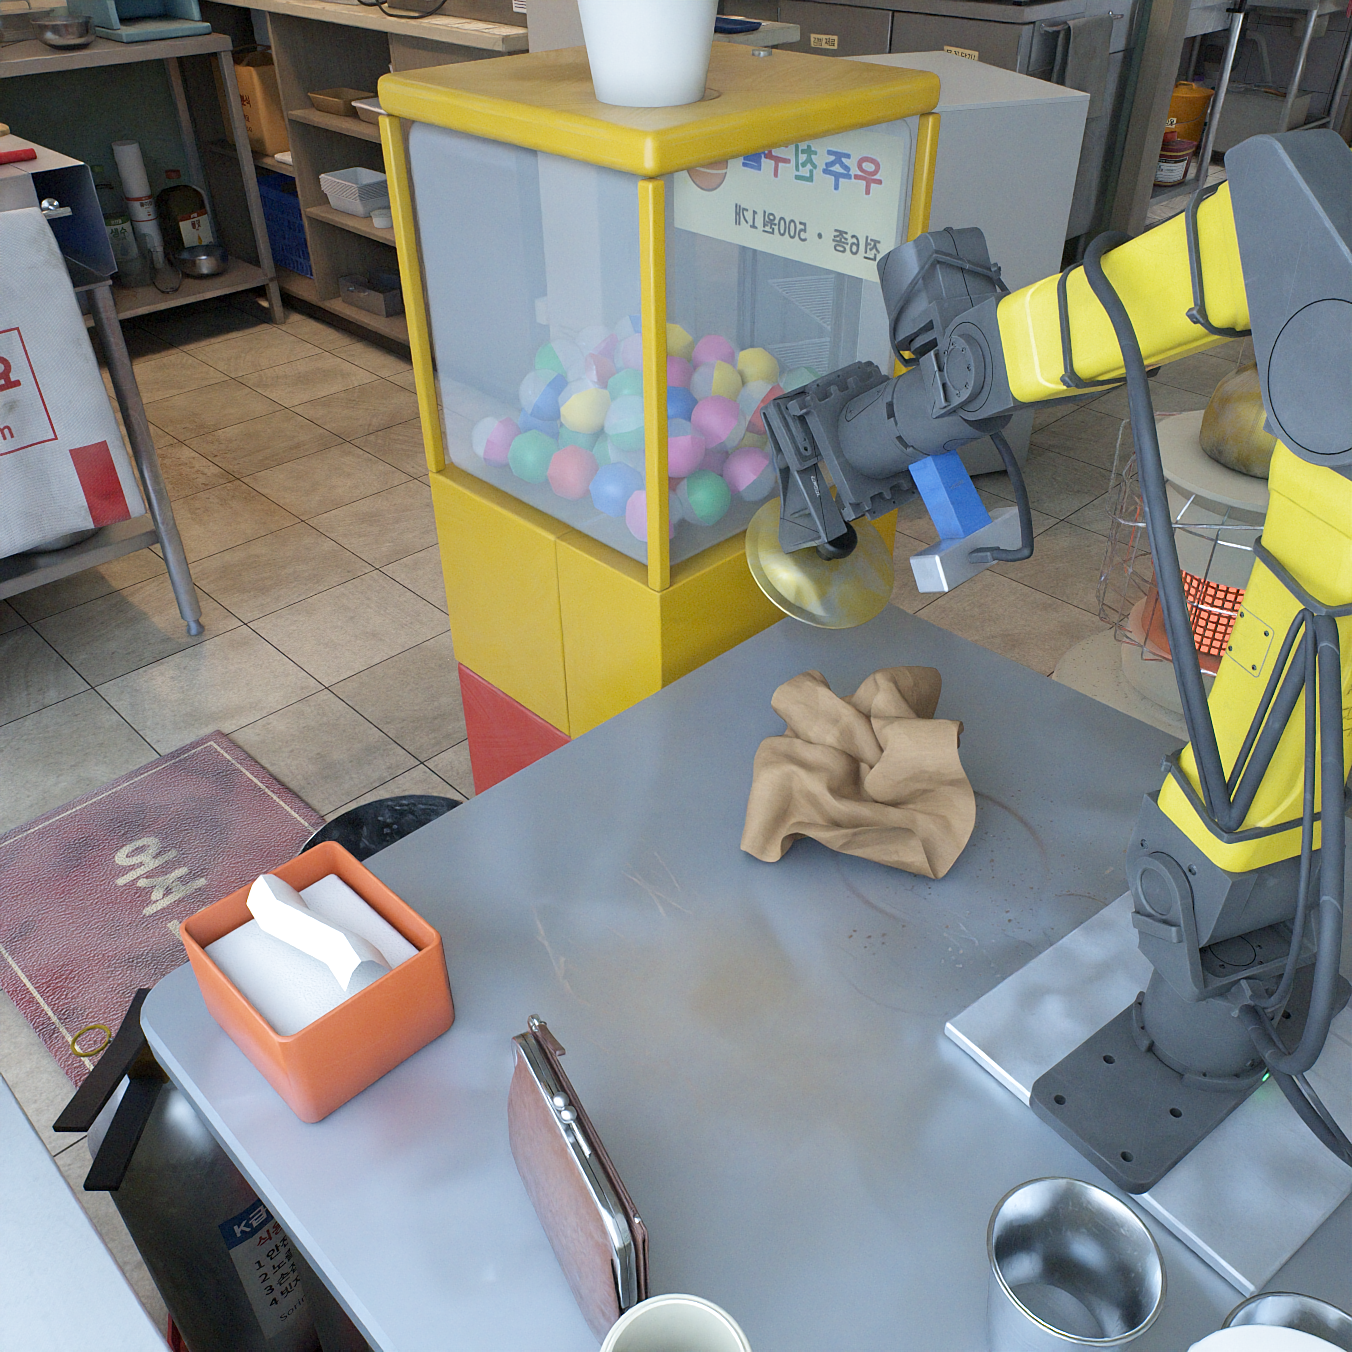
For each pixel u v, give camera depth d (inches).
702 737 34.76
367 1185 23.36
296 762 78.43
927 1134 24.21
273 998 24.53
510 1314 21.32
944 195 94.50
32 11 126.35
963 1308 21.37
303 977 24.97
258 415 124.61
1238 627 20.34
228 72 130.90
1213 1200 22.57
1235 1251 21.76
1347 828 31.50
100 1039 60.24
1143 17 147.84
